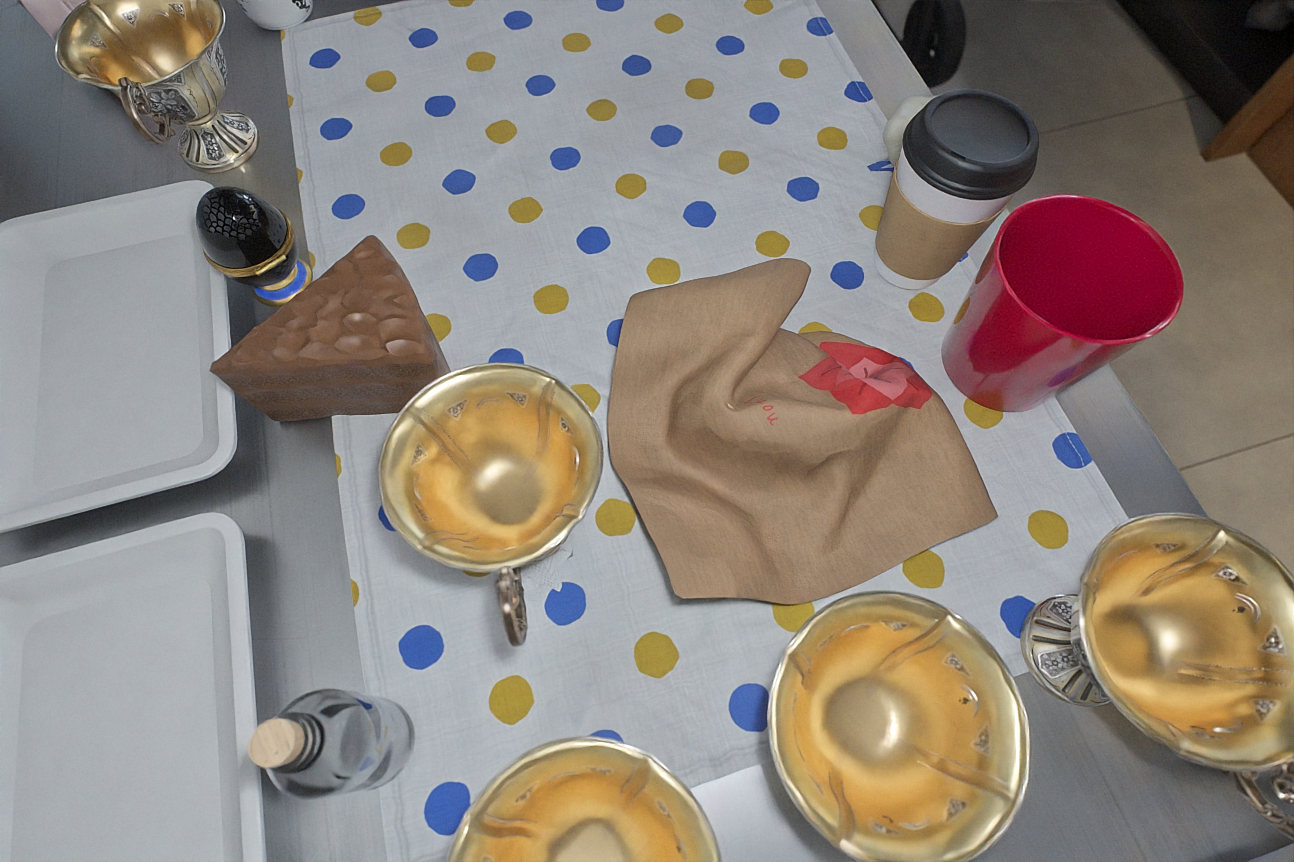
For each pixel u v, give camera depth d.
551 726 0.332
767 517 0.371
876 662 0.301
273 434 0.395
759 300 0.364
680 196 0.464
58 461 0.384
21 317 0.417
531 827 0.274
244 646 0.327
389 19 0.536
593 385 0.407
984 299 0.344
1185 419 1.390
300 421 0.398
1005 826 0.241
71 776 0.321
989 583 0.360
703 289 0.373
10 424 0.388
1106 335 0.362
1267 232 1.580
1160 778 0.324
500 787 0.245
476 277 0.438
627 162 0.477
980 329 0.355
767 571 0.346
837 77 0.510
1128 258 0.348
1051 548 0.367
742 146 0.483
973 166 0.331
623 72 0.512
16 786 0.319
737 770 0.324
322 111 0.497
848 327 0.423
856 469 0.357
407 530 0.283
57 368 0.408
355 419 0.398
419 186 0.468
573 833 0.283
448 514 0.324
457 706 0.336
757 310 0.361
